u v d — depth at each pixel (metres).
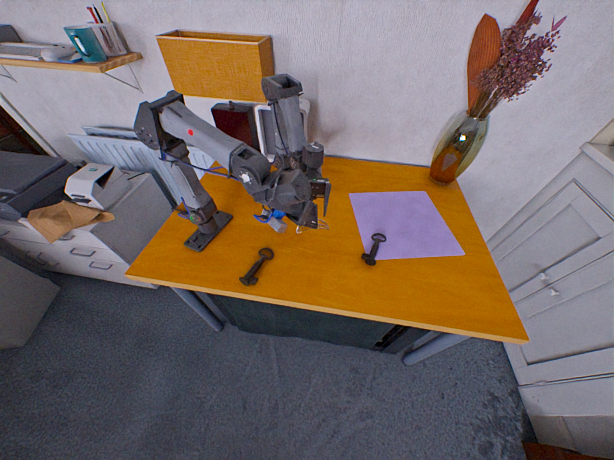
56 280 1.444
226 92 0.864
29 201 0.995
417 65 0.843
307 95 0.982
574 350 0.914
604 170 0.886
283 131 0.824
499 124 0.950
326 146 1.151
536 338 1.077
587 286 0.890
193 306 0.965
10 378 1.099
